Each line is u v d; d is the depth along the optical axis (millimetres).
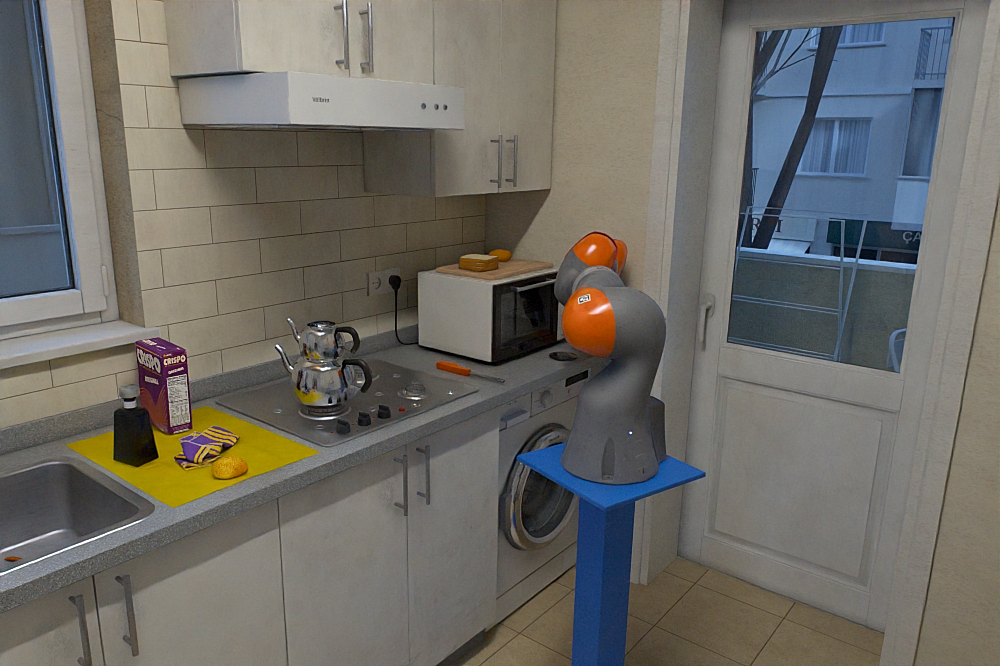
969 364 2041
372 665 2022
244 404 2082
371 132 2417
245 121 1790
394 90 1913
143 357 1894
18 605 1253
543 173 2713
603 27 2530
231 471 1634
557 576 2858
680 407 2810
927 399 2122
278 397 2142
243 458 1749
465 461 2192
